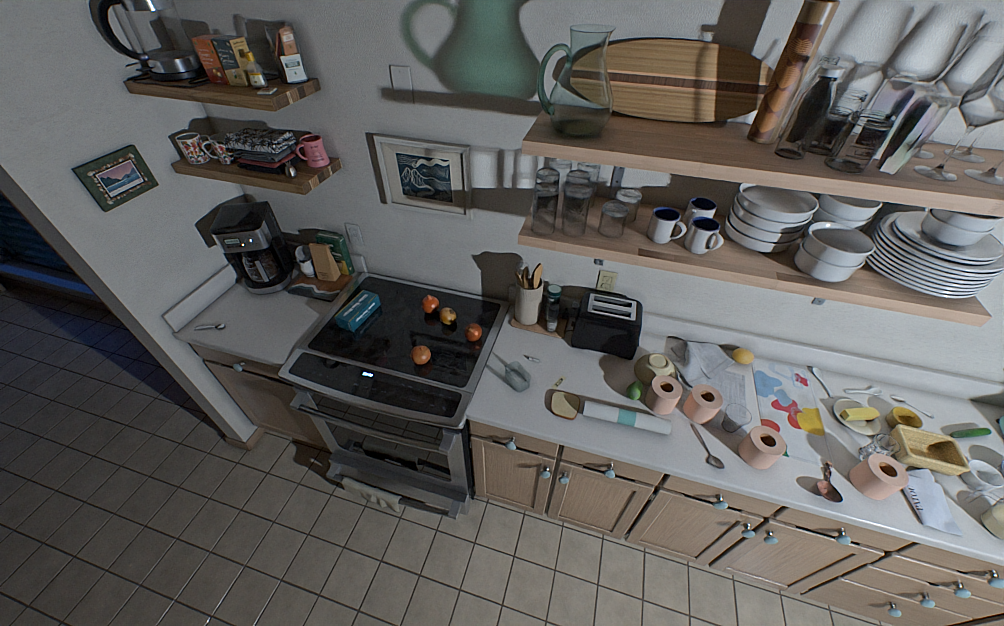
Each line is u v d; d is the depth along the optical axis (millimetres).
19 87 1176
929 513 1232
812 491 1297
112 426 2442
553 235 1276
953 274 1009
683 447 1402
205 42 1312
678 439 1423
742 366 1660
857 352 1580
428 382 1576
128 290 1564
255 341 1733
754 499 1357
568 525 2066
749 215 1158
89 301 3160
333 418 1622
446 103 1391
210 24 1444
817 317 1529
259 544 1991
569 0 1105
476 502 2143
